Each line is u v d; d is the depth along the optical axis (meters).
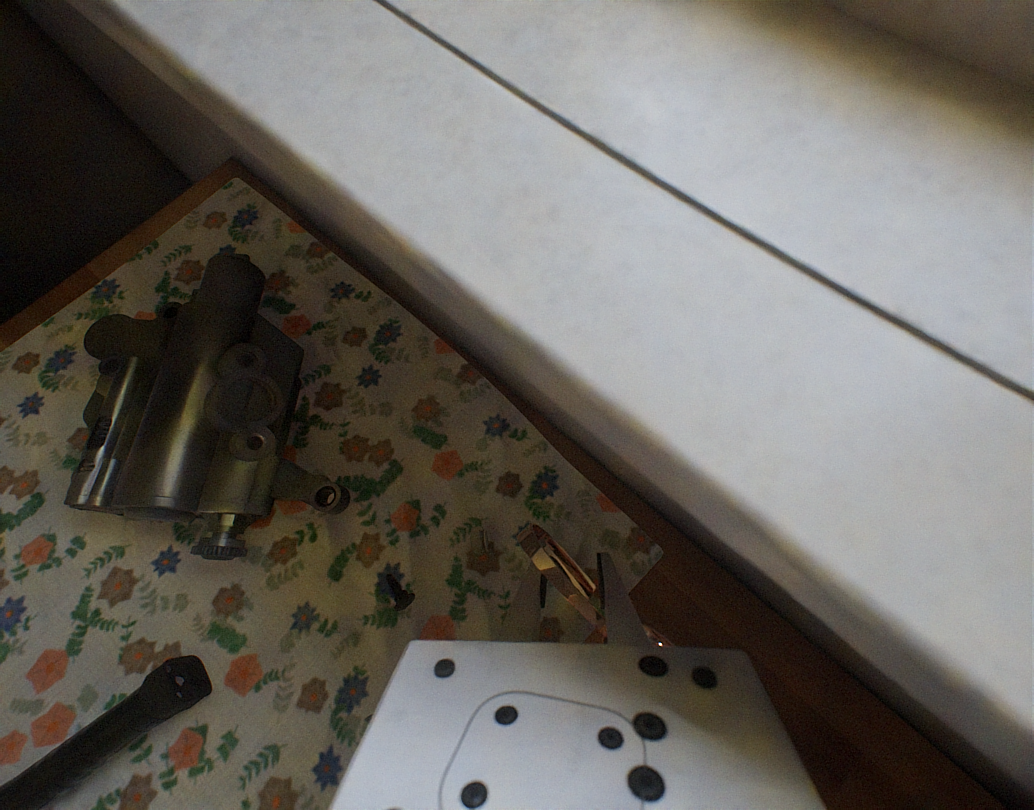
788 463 0.092
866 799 0.298
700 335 0.102
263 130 0.131
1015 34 0.109
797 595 0.101
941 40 0.117
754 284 0.104
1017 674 0.080
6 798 0.301
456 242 0.114
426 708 0.138
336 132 0.127
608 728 0.129
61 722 0.345
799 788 0.114
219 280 0.384
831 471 0.091
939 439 0.092
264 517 0.359
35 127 0.921
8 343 0.445
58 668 0.356
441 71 0.131
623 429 0.100
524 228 0.114
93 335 0.390
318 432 0.396
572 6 0.134
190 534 0.378
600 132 0.121
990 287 0.100
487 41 0.133
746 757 0.121
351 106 0.130
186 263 0.459
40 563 0.381
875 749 0.305
